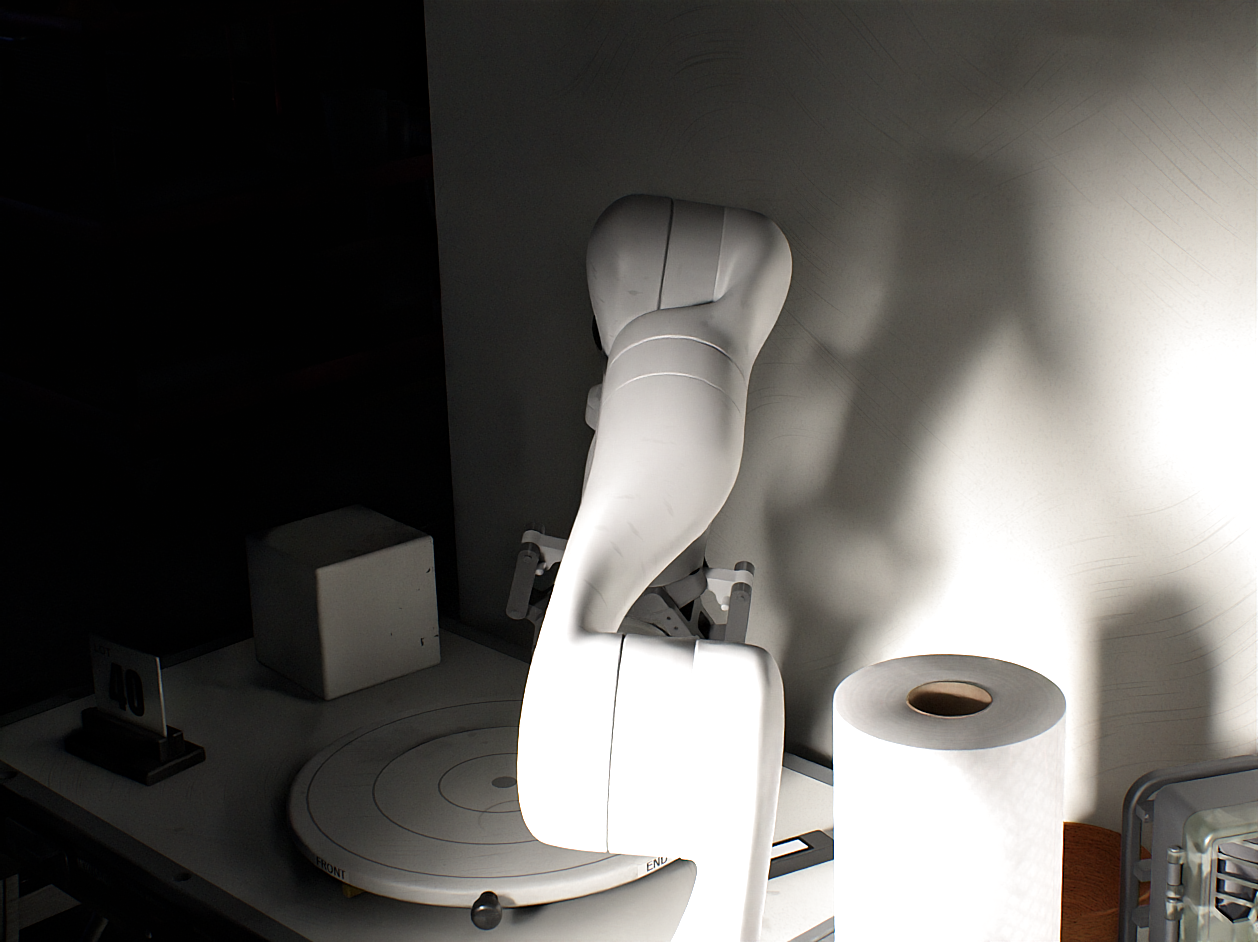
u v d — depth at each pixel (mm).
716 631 1430
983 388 1599
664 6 1729
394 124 4590
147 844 1658
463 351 1996
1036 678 1310
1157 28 1433
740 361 1173
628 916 1543
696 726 976
